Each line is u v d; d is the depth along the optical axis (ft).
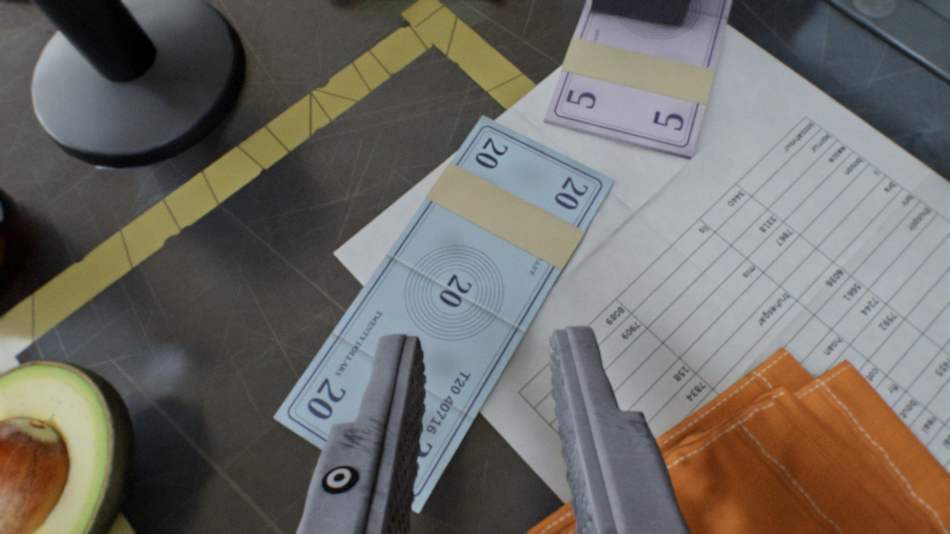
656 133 0.891
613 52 0.946
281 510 0.749
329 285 0.848
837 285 0.817
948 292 0.809
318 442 0.764
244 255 0.868
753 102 0.919
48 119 0.924
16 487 0.609
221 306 0.843
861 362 0.781
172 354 0.822
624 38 0.956
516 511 0.739
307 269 0.857
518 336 0.802
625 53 0.944
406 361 0.526
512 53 0.971
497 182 0.881
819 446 0.724
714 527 0.695
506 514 0.739
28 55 1.004
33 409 0.674
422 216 0.866
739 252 0.838
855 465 0.722
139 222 0.891
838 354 0.786
